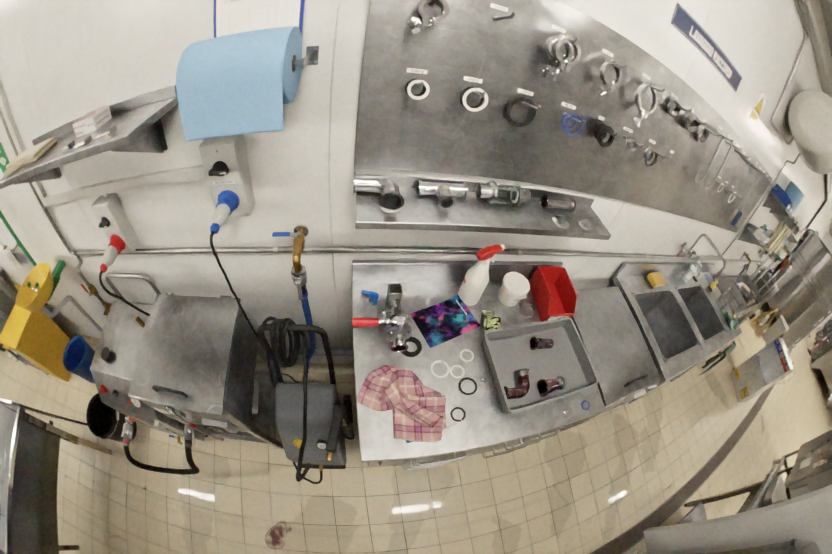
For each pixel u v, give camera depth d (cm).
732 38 39.7
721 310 138.9
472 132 75.3
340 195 87.1
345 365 176.1
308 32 49.9
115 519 58.6
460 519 121.6
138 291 101.9
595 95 66.8
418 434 76.9
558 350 103.5
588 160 84.9
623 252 130.0
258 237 93.5
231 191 70.9
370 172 82.8
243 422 86.6
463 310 110.5
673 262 149.3
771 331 240.2
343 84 62.0
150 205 72.5
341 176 82.2
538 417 85.0
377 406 81.8
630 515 114.8
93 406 86.9
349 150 76.4
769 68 41.4
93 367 69.4
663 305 148.1
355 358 91.5
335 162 78.5
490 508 127.1
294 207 87.3
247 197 74.9
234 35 37.4
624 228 115.9
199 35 41.4
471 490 134.8
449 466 144.5
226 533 88.2
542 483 138.5
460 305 111.9
